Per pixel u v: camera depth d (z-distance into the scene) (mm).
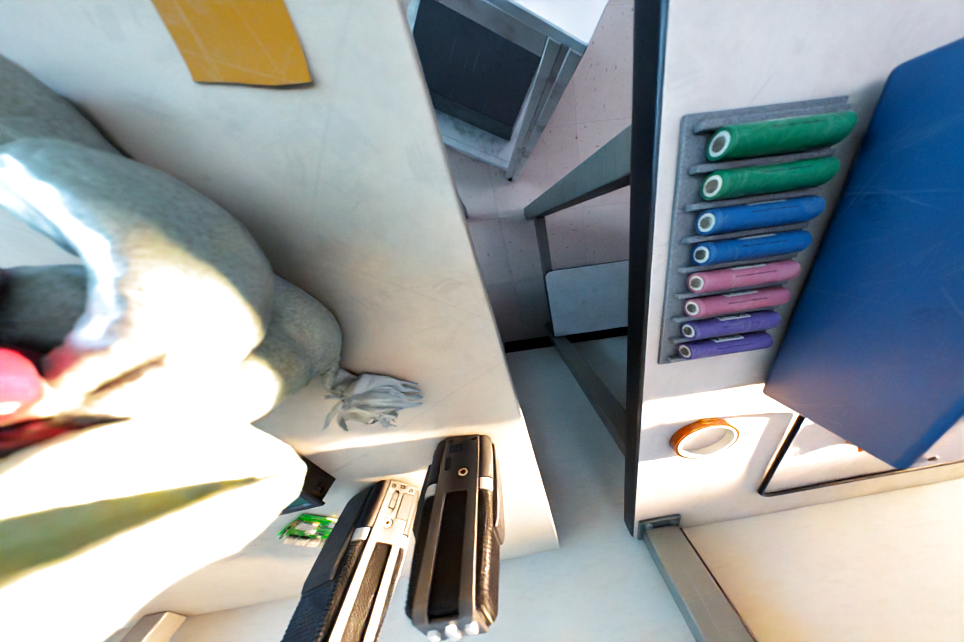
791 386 217
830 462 355
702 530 415
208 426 74
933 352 139
